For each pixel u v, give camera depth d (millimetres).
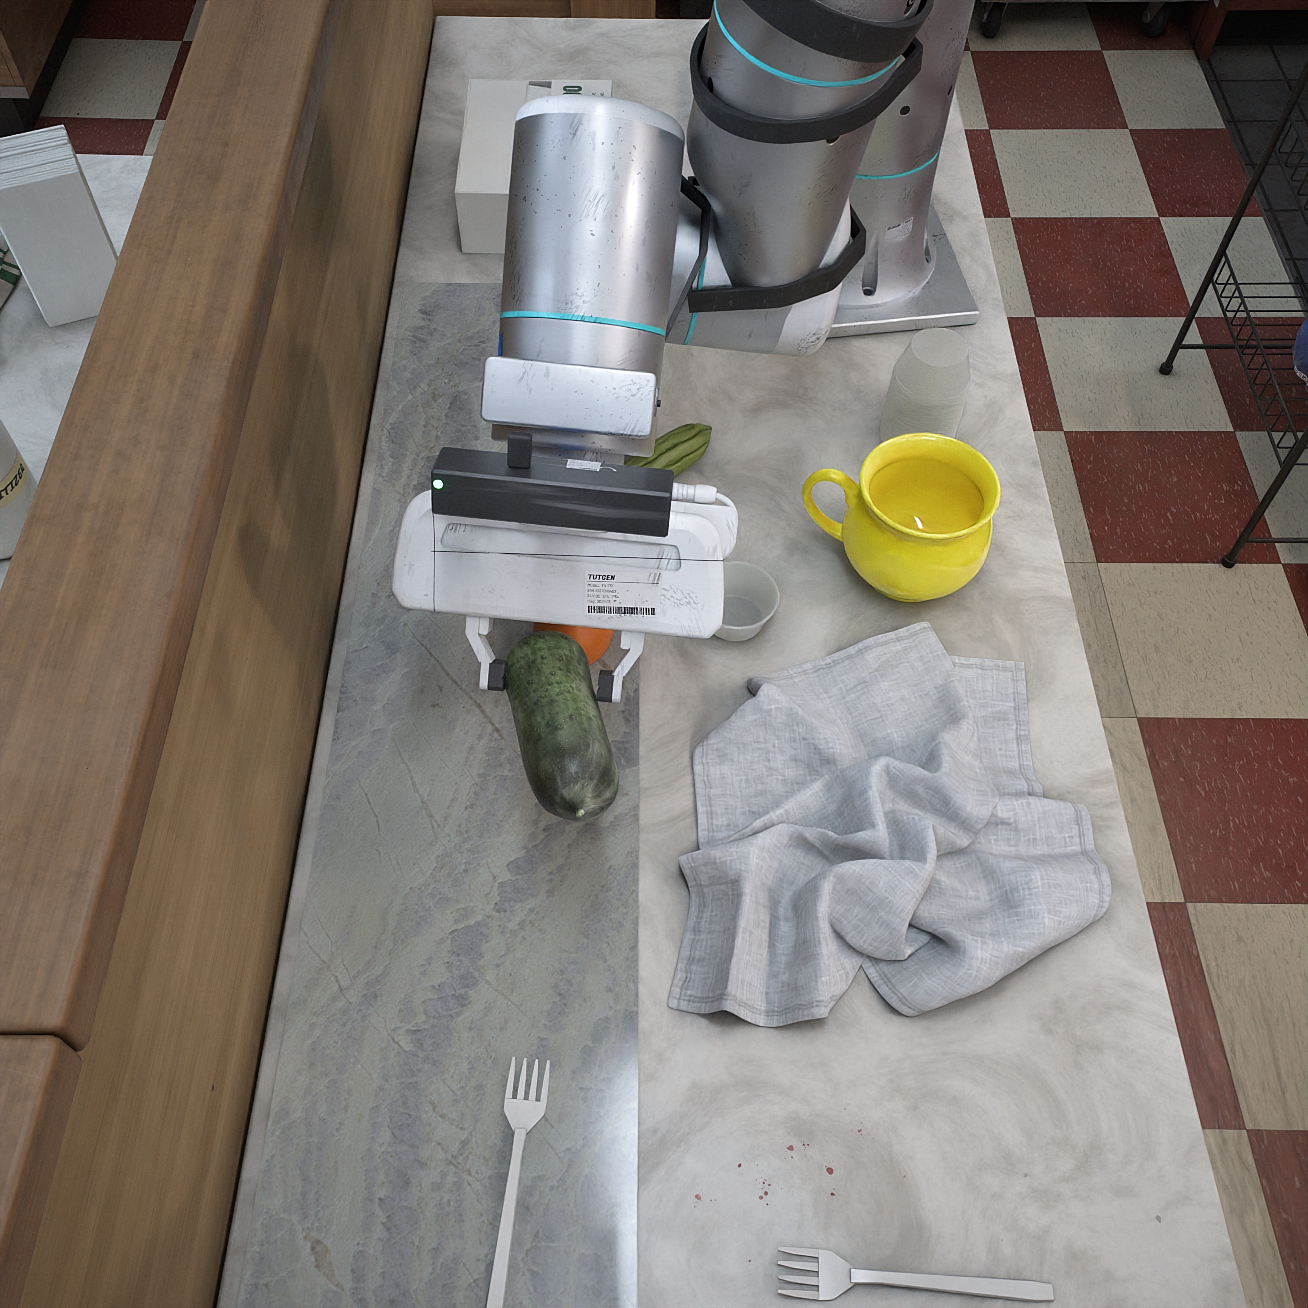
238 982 740
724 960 796
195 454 623
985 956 782
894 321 1138
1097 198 2713
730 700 926
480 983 803
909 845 824
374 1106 761
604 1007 795
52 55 2899
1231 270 2165
